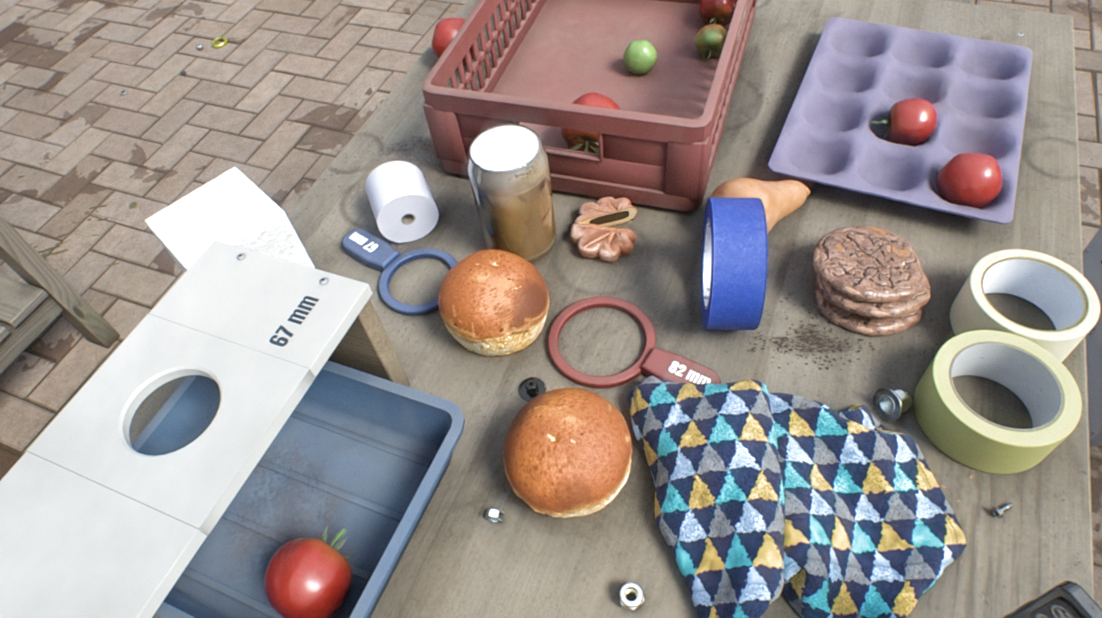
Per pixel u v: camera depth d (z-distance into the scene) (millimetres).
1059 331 567
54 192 2178
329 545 520
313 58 2496
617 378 627
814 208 739
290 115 2306
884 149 749
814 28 933
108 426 477
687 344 652
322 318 517
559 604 524
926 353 623
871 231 660
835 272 626
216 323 523
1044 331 568
